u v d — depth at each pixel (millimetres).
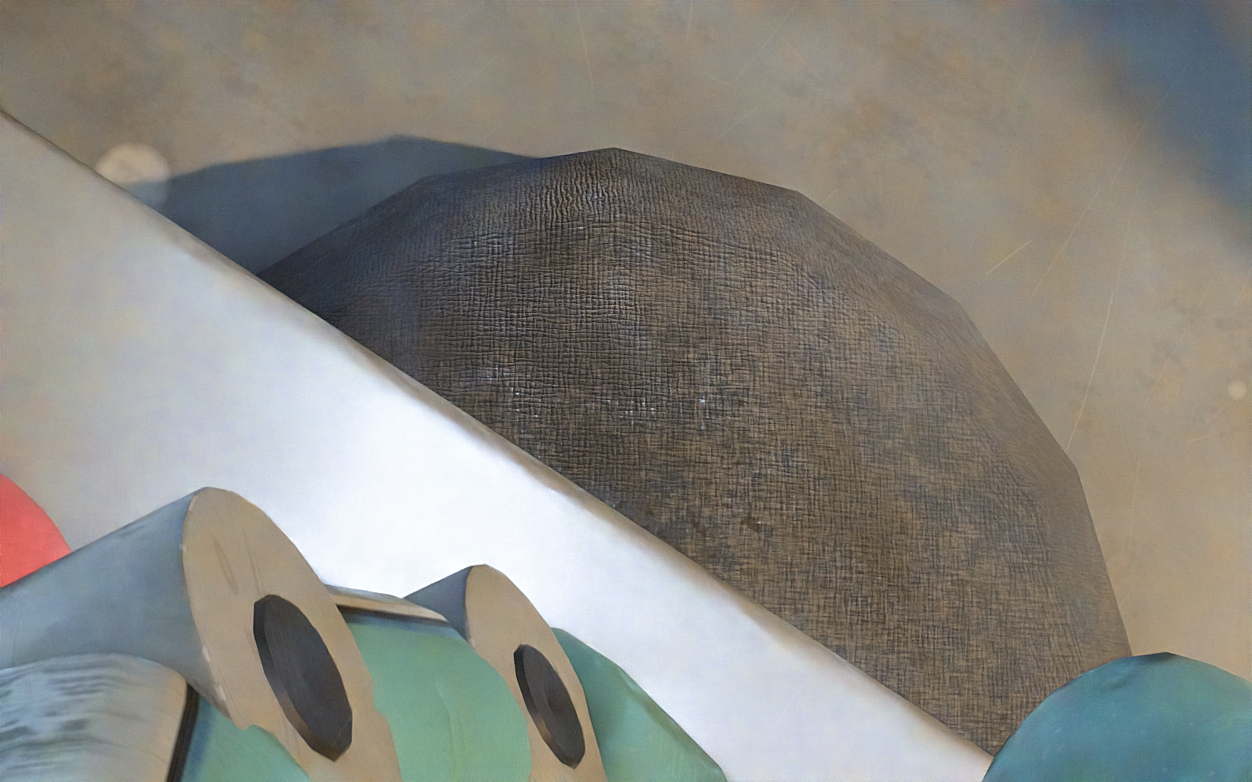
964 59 607
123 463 309
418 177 601
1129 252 604
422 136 601
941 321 543
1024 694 507
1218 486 601
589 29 605
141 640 162
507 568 310
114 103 600
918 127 605
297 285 539
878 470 504
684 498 492
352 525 310
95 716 155
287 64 602
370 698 178
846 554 494
